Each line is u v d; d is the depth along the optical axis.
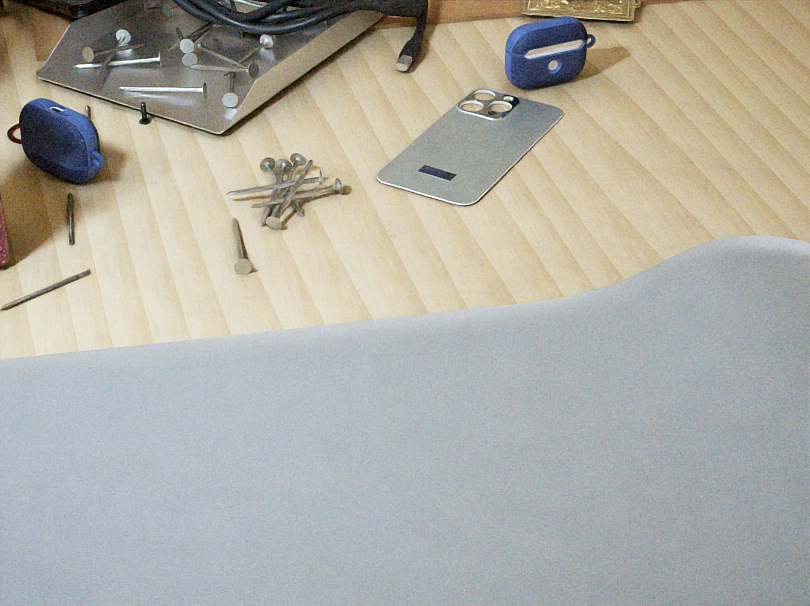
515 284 1.044
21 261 1.060
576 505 0.873
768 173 1.156
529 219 1.106
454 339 0.991
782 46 1.315
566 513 0.868
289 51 1.289
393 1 1.301
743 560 0.830
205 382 0.958
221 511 0.869
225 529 0.858
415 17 1.343
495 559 0.840
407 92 1.248
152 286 1.039
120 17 1.322
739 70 1.281
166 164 1.160
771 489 0.857
